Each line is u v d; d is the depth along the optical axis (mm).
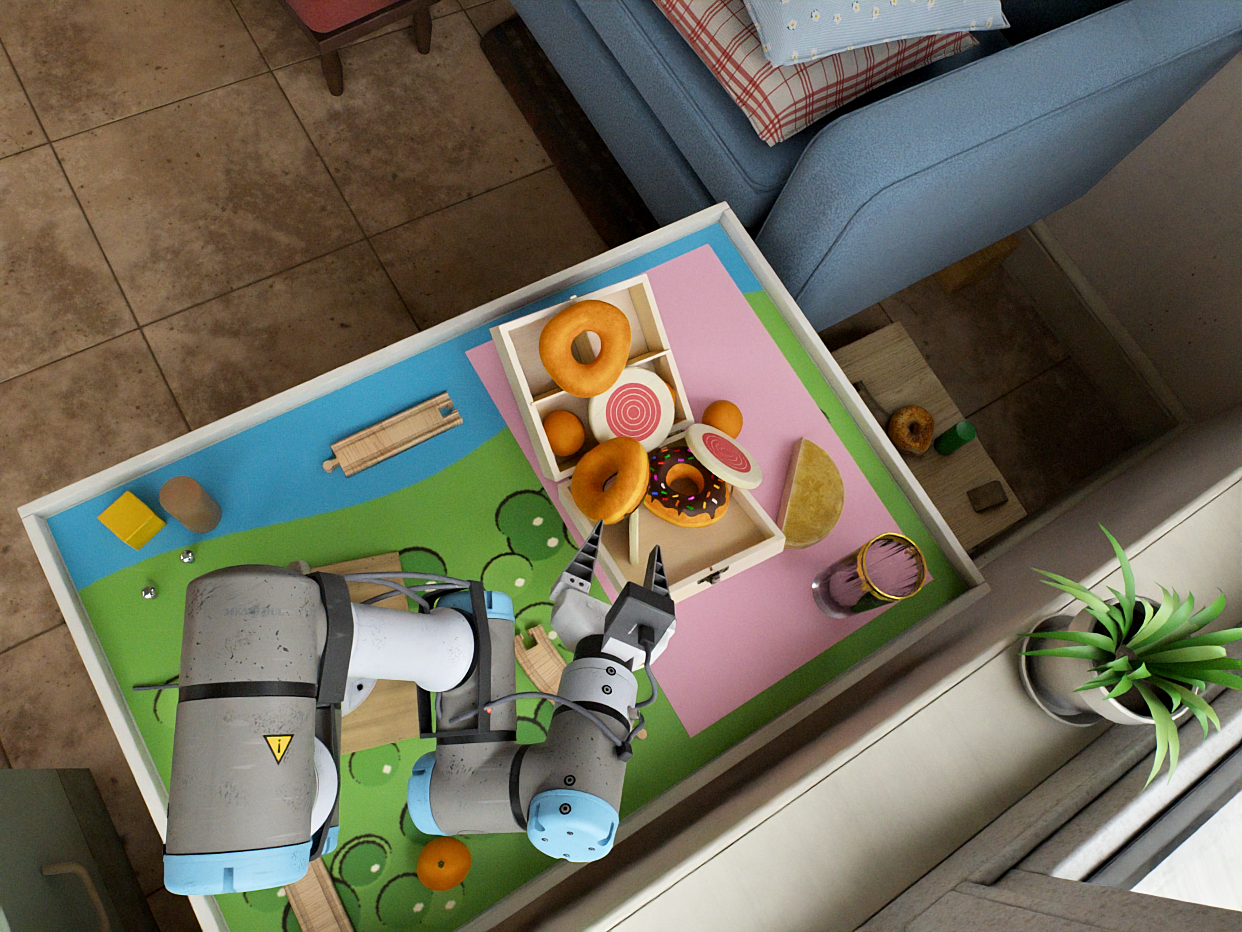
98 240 1613
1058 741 820
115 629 870
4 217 1595
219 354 1580
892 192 1043
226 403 1554
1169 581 896
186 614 489
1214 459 1185
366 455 959
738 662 965
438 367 1019
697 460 950
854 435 1082
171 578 895
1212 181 1485
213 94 1752
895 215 1092
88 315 1563
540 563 964
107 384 1529
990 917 625
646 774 911
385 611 588
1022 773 804
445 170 1785
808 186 1089
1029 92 1102
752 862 739
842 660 986
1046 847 709
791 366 1099
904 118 1052
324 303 1646
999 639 845
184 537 910
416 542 949
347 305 1653
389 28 1877
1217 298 1571
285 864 454
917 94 1073
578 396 917
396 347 995
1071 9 1375
